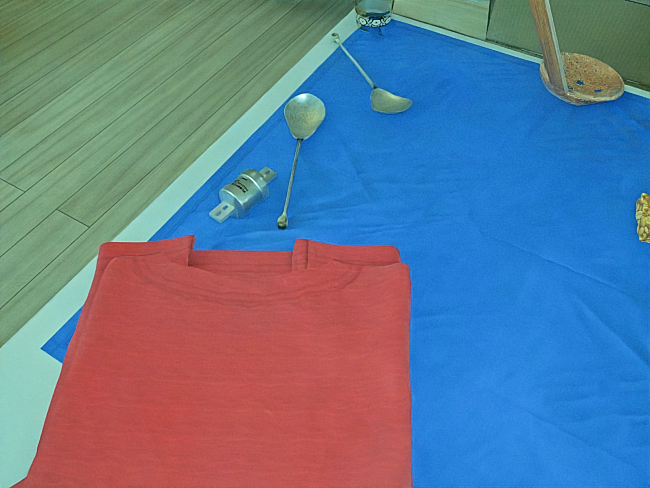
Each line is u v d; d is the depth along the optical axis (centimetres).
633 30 96.5
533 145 48.8
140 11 240.1
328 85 54.1
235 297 38.2
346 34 60.1
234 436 31.7
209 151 48.2
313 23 235.3
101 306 36.6
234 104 200.4
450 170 46.8
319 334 35.9
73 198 170.7
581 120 51.2
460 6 188.3
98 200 170.2
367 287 38.0
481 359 35.9
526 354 36.1
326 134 49.6
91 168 179.0
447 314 37.9
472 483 31.1
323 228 42.7
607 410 33.8
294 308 37.2
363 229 42.7
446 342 36.6
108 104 199.7
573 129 50.3
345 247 40.9
